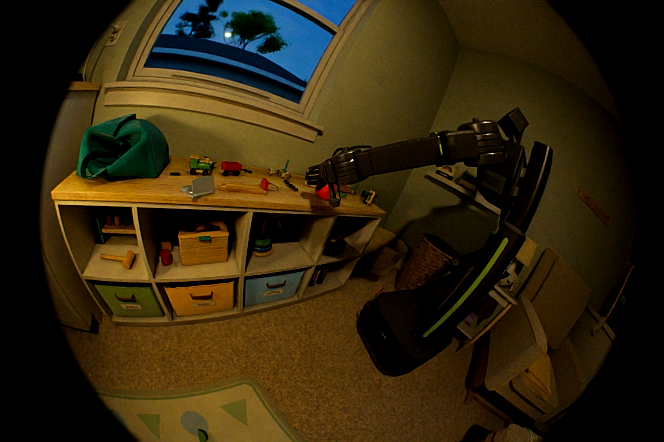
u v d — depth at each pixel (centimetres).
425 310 84.3
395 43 70.9
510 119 40.0
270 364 51.4
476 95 105.5
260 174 64.6
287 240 83.1
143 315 29.7
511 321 60.3
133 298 25.0
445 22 71.2
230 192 40.8
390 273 156.6
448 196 137.0
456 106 123.0
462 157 24.3
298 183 73.7
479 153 23.8
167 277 33.9
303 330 74.4
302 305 89.0
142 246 24.9
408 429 32.5
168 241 40.5
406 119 117.4
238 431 18.7
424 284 115.1
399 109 107.2
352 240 104.6
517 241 37.5
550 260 58.6
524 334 39.3
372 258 141.8
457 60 109.0
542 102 54.8
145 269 29.7
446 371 67.1
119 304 20.4
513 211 40.7
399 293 92.0
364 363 66.8
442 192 141.1
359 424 35.4
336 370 59.5
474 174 118.7
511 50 52.8
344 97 79.3
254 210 44.7
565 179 53.0
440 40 84.0
